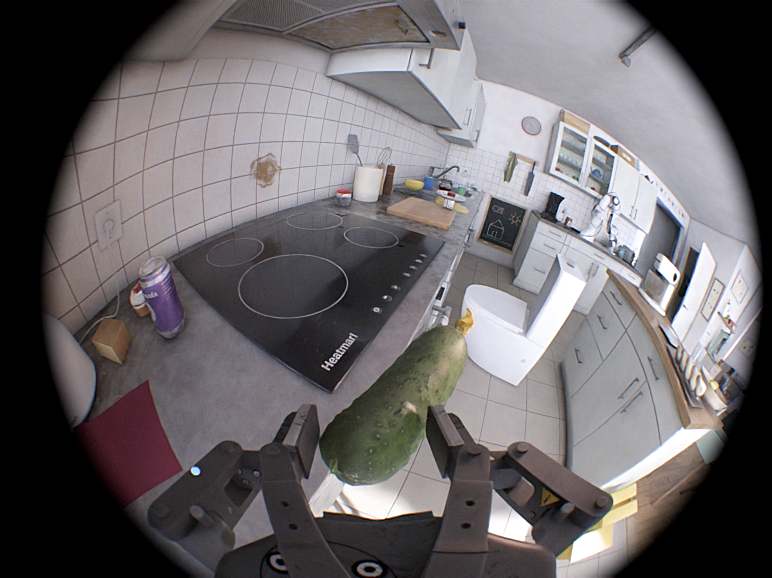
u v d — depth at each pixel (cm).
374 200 102.5
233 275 37.3
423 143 181.3
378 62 50.9
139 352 15.6
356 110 85.3
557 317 107.5
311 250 51.1
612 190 176.6
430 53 47.3
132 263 24.0
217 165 41.9
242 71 28.9
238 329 27.6
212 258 40.3
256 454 5.8
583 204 228.8
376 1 17.5
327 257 49.7
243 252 44.9
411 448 10.1
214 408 17.2
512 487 5.9
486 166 263.1
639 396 49.8
